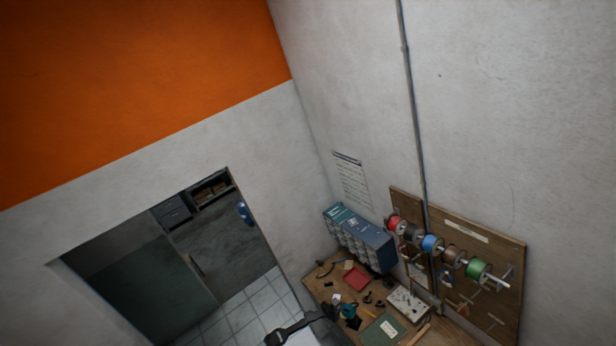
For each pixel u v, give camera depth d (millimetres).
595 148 730
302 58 1673
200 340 3226
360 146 1643
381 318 1908
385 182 1618
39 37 1219
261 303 3415
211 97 1660
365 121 1482
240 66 1700
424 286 1805
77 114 1352
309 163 2170
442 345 1670
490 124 926
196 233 5127
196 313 3410
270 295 3478
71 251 2546
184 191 5919
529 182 917
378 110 1353
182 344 3251
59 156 1359
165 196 1671
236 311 3422
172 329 3296
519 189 958
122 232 2728
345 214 2163
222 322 3346
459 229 1268
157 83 1494
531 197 937
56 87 1288
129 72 1416
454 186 1196
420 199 1408
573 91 707
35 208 1365
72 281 1584
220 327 3295
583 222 845
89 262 2647
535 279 1094
